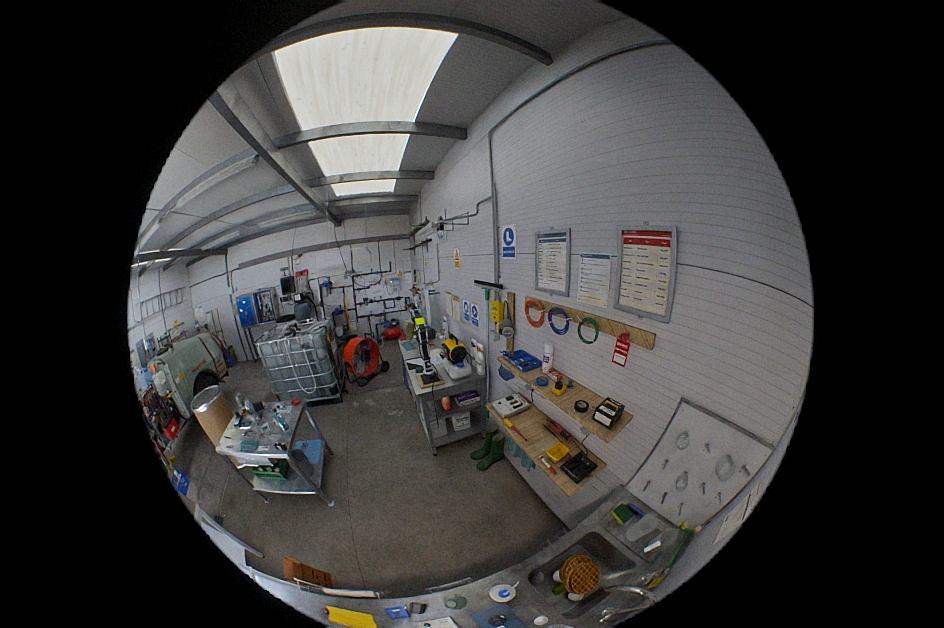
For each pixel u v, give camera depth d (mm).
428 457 1796
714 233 277
